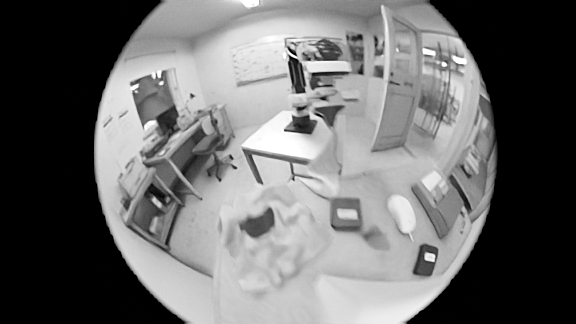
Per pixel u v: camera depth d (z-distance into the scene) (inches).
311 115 28.79
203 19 27.59
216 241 30.25
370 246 6.42
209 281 12.90
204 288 7.67
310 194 11.32
